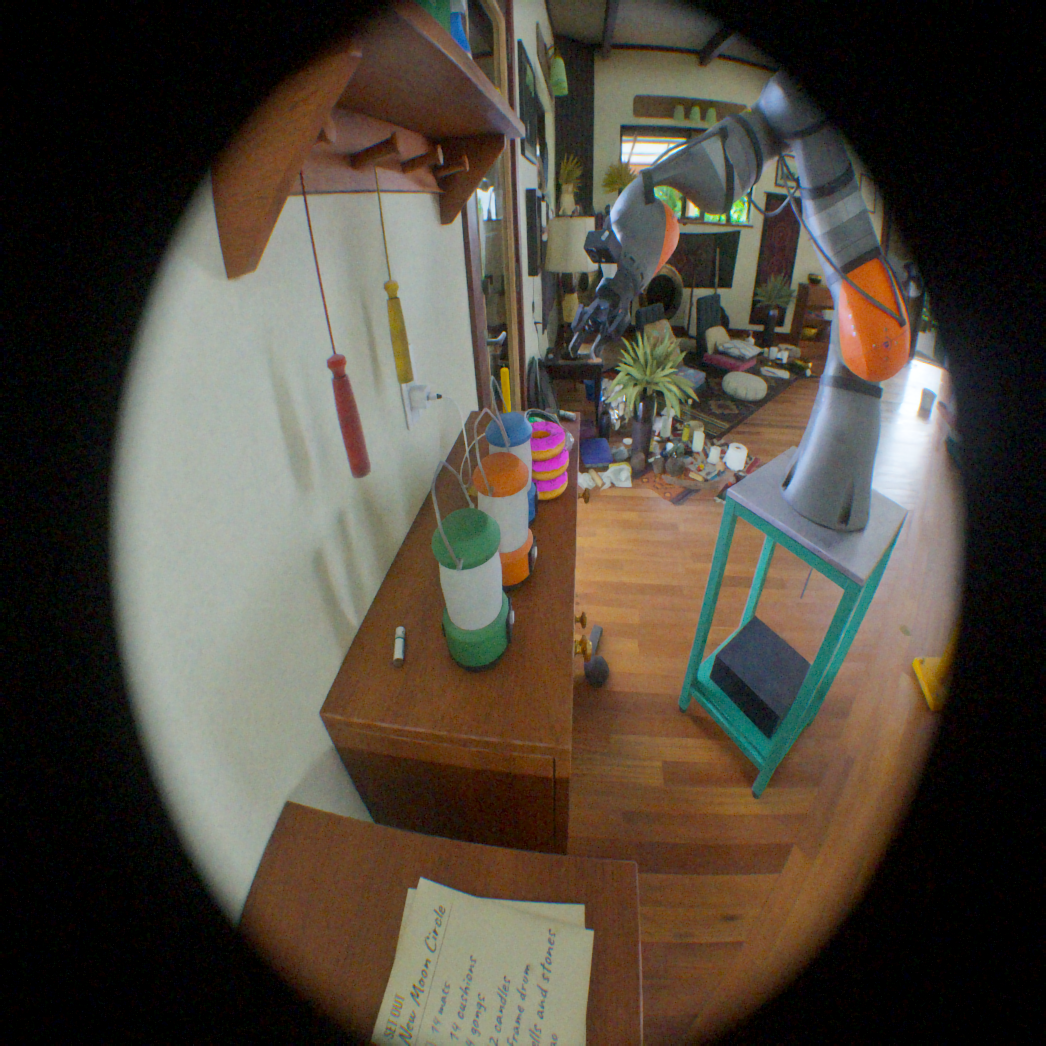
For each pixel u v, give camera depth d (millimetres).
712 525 2220
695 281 4959
